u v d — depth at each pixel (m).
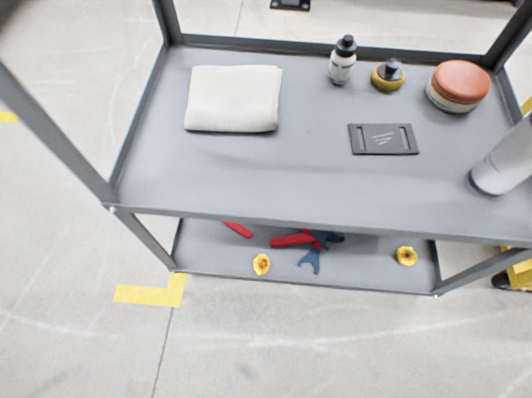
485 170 0.501
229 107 0.608
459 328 0.915
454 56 0.683
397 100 0.639
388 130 0.596
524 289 0.825
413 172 0.556
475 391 0.840
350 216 0.513
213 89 0.631
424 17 1.632
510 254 0.587
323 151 0.574
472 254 1.023
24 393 0.817
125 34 1.520
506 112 0.629
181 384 0.834
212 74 0.646
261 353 0.873
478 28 1.596
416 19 1.623
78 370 0.844
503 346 0.894
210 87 0.632
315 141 0.585
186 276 0.971
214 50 0.701
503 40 0.639
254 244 0.887
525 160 0.441
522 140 0.430
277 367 0.858
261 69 0.658
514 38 0.628
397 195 0.533
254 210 0.515
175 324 0.904
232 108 0.606
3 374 0.836
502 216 0.518
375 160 0.567
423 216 0.515
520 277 0.822
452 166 0.564
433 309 0.939
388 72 0.636
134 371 0.846
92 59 1.431
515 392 0.841
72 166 0.400
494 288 0.972
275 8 1.633
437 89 0.611
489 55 0.670
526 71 1.449
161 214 0.503
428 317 0.928
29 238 1.019
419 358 0.875
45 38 1.494
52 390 0.822
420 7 1.674
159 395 0.821
